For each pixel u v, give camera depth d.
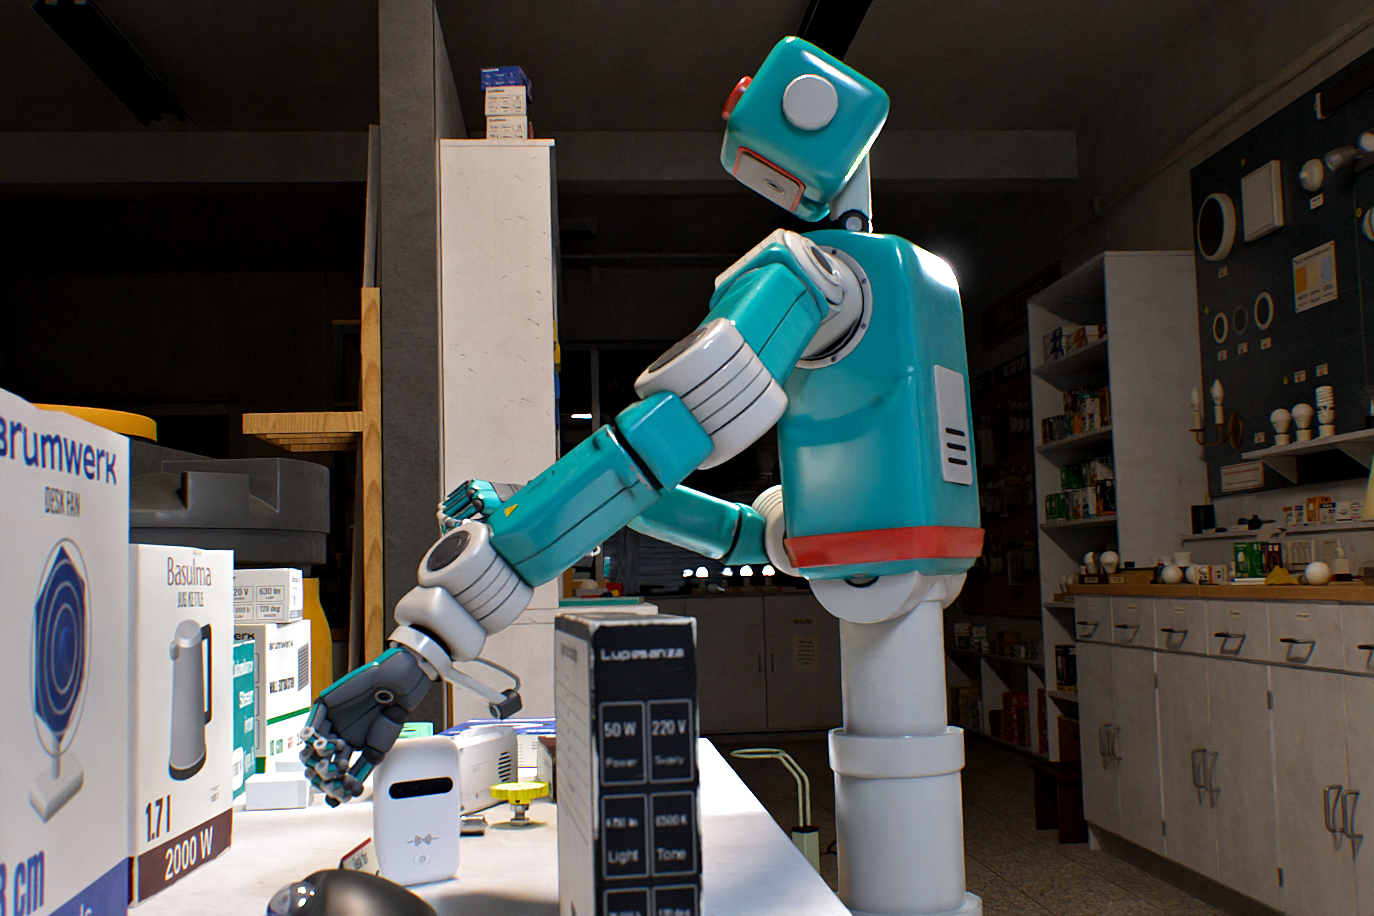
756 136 1.248
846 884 1.237
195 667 1.043
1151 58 5.497
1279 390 4.486
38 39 5.000
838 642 8.307
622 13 4.915
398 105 3.178
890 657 1.230
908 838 1.208
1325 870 3.284
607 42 5.177
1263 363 4.587
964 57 5.430
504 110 3.340
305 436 3.273
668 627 0.625
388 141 3.170
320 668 2.538
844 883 1.240
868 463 1.201
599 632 0.620
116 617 0.857
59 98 5.600
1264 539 4.030
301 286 8.794
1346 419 4.101
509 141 3.295
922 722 1.229
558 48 5.222
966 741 7.915
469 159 3.283
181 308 8.723
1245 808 3.673
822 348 1.228
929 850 1.210
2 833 0.656
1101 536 5.902
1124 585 4.444
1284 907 3.502
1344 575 3.543
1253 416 4.662
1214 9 4.990
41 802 0.711
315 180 6.072
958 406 1.278
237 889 0.971
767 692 8.250
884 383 1.209
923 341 1.218
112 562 0.851
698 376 0.944
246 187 6.128
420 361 3.136
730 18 4.986
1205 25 5.062
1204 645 3.907
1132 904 4.063
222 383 8.706
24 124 5.898
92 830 0.799
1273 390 4.525
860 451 1.205
